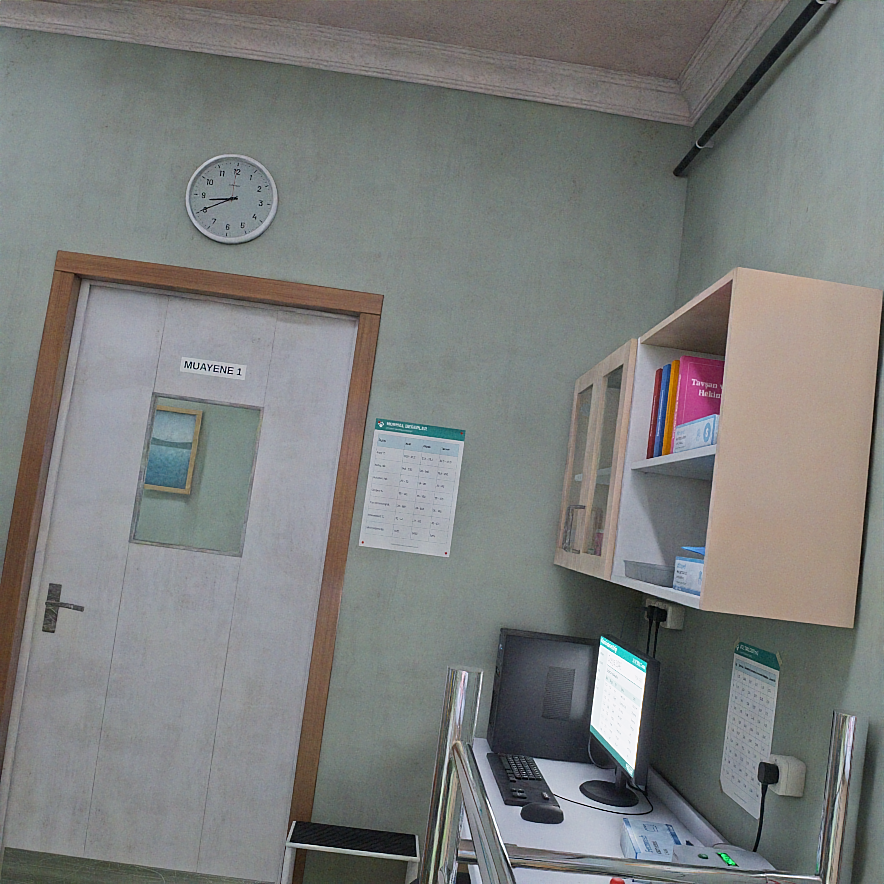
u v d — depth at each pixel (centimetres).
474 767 117.0
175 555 290.3
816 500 155.9
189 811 283.9
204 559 290.7
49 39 294.0
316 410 296.7
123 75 294.4
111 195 290.9
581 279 297.6
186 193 289.1
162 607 288.7
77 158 291.3
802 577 154.6
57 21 292.2
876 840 139.5
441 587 286.7
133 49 295.4
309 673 281.0
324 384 297.6
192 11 288.4
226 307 297.8
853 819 140.9
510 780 231.2
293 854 272.5
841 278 179.5
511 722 264.4
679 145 303.4
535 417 292.9
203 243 291.4
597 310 297.0
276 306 296.7
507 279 296.1
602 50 282.8
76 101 292.8
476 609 286.8
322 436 296.1
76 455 291.0
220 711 287.0
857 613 156.0
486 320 294.6
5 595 277.5
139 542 289.8
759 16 241.6
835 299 159.1
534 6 263.5
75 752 283.3
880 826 139.0
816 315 158.6
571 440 285.5
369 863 278.4
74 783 282.5
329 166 295.9
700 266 275.5
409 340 292.6
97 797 282.6
